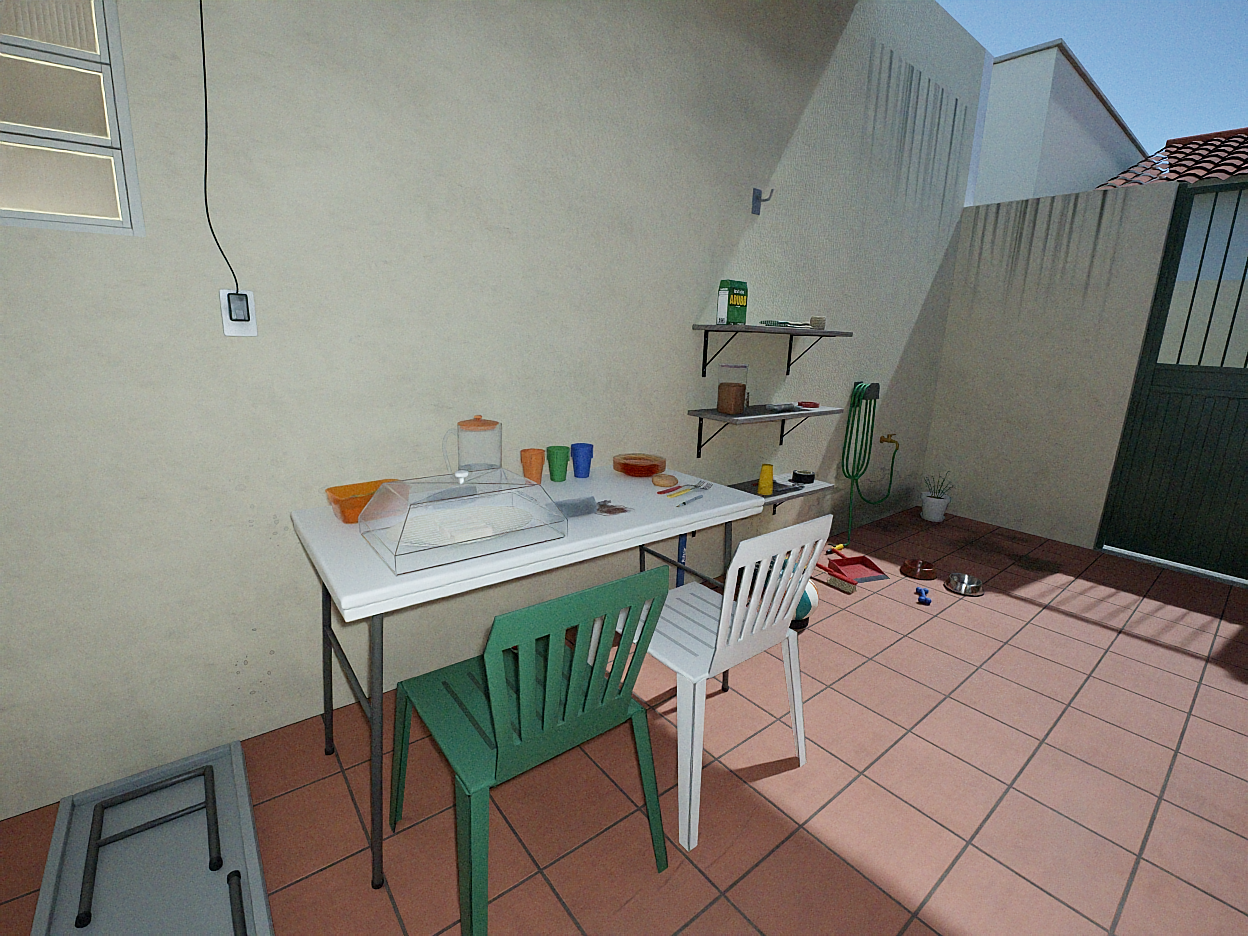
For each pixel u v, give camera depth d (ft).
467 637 6.723
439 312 5.713
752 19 7.486
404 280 5.434
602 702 3.626
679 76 6.941
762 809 4.804
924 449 13.797
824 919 3.864
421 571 3.666
